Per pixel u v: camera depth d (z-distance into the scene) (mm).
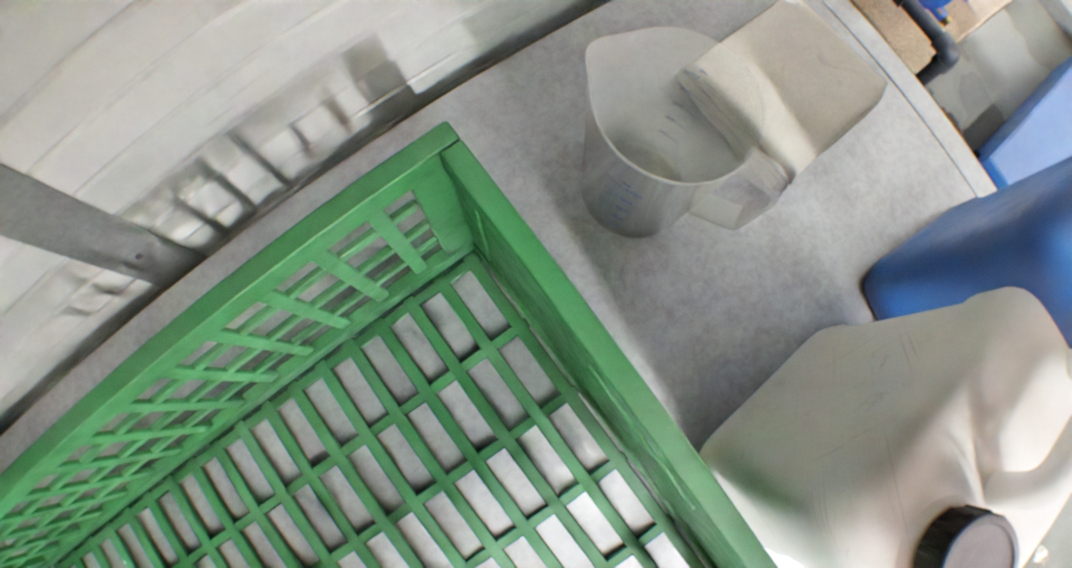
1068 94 572
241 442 459
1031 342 221
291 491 445
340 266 330
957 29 713
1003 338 225
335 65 426
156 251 472
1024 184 348
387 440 460
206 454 449
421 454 450
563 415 463
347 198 265
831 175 498
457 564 435
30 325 415
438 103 510
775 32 496
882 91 486
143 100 320
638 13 527
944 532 190
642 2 530
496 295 471
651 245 487
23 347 430
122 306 506
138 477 407
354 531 440
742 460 364
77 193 343
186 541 443
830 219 491
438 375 469
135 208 404
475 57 546
